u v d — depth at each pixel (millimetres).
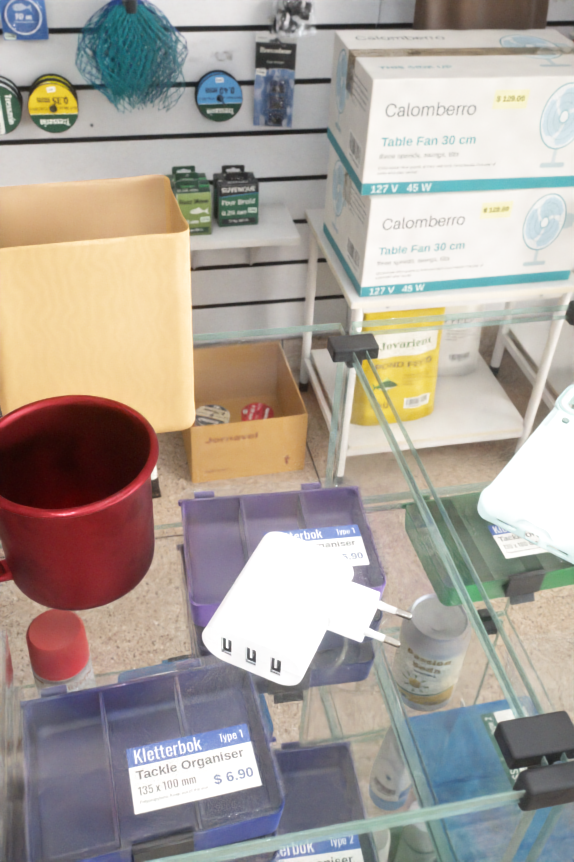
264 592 425
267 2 1736
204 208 1846
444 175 1570
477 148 1547
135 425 443
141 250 469
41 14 1643
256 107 1846
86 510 389
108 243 461
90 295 478
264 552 446
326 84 1868
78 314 483
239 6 1730
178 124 1857
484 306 2082
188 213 1844
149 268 477
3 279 457
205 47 1767
